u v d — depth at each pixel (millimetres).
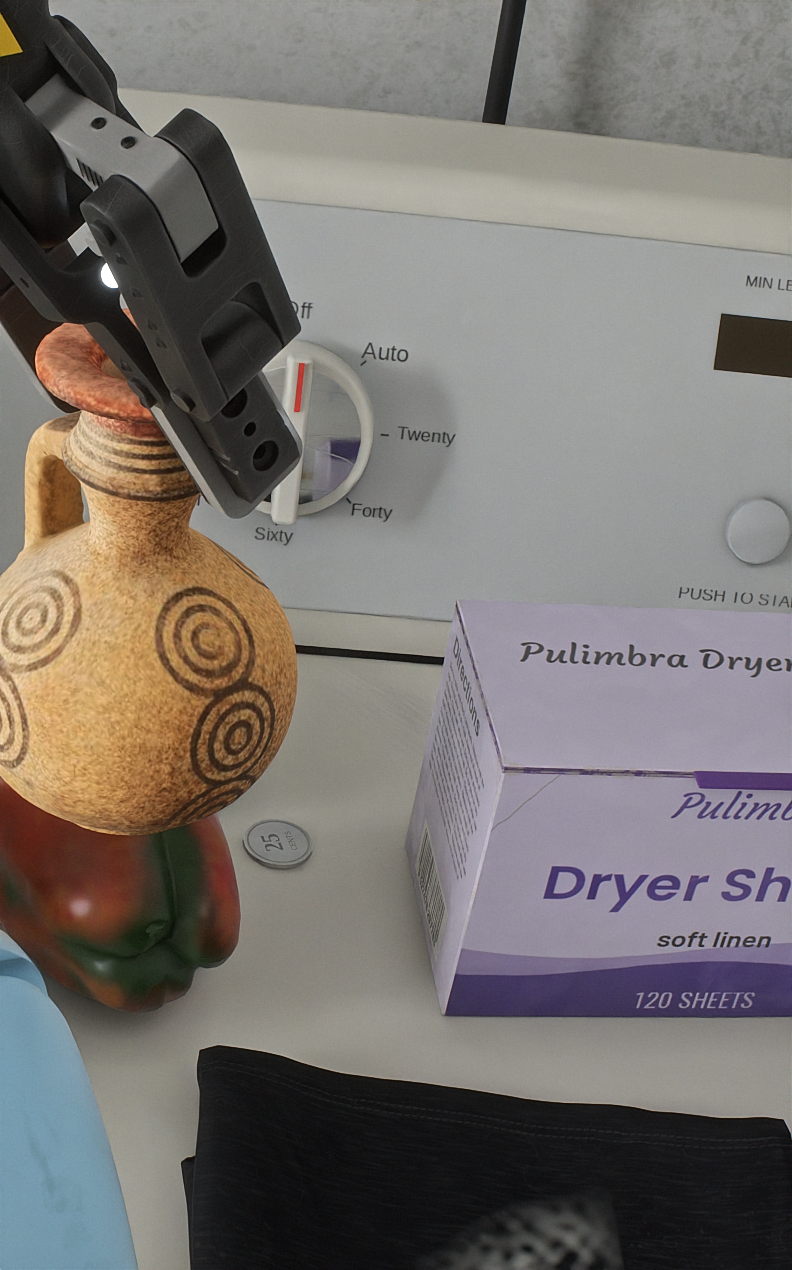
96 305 413
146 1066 692
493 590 873
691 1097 693
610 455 859
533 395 854
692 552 868
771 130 1033
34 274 408
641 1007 719
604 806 670
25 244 407
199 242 378
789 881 690
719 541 867
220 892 682
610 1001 717
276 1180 630
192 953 679
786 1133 656
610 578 871
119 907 669
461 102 1034
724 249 838
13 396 858
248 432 439
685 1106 690
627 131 1038
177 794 479
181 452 444
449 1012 717
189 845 689
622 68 1020
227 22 1019
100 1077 687
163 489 464
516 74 1025
